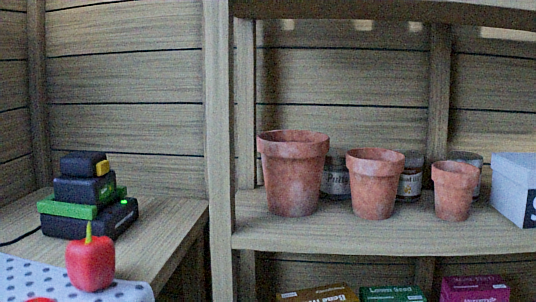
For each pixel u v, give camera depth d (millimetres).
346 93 917
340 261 983
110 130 1017
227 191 631
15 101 936
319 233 655
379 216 702
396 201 801
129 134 1011
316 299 761
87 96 1013
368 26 886
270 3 638
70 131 1037
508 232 616
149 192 1028
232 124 639
